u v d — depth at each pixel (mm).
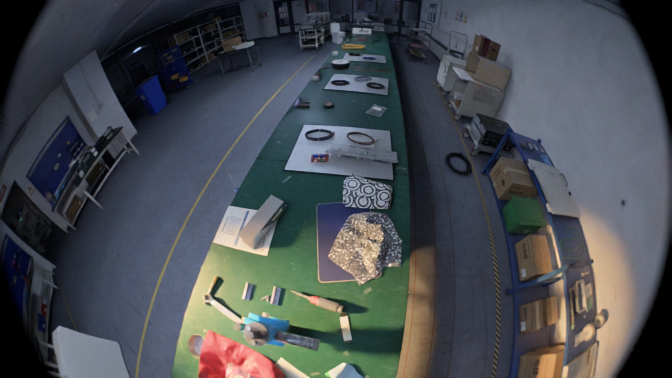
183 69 4303
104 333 711
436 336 1065
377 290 665
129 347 764
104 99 1979
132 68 3986
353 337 560
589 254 561
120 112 2550
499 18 1630
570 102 825
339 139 1187
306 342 402
